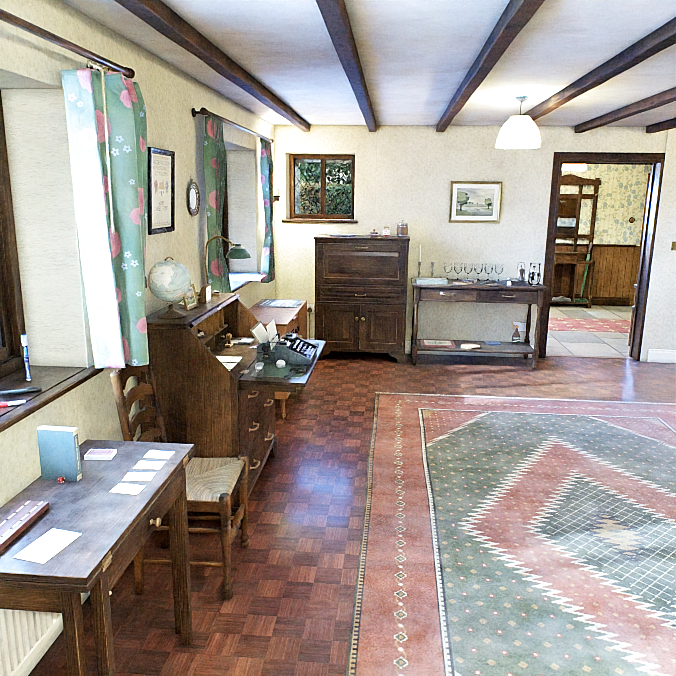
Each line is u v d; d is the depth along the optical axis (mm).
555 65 3216
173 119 3384
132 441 2236
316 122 5907
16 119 2317
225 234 5474
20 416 1980
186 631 2266
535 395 5203
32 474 2143
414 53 2986
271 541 2967
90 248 2320
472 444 4145
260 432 3477
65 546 1568
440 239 6252
